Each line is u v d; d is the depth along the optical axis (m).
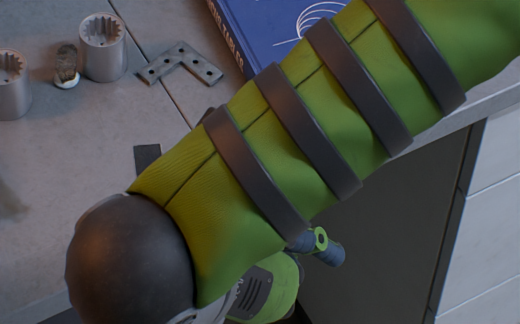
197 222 0.637
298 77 0.628
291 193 0.627
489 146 1.294
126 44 1.208
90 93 1.166
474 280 1.503
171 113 1.155
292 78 0.630
